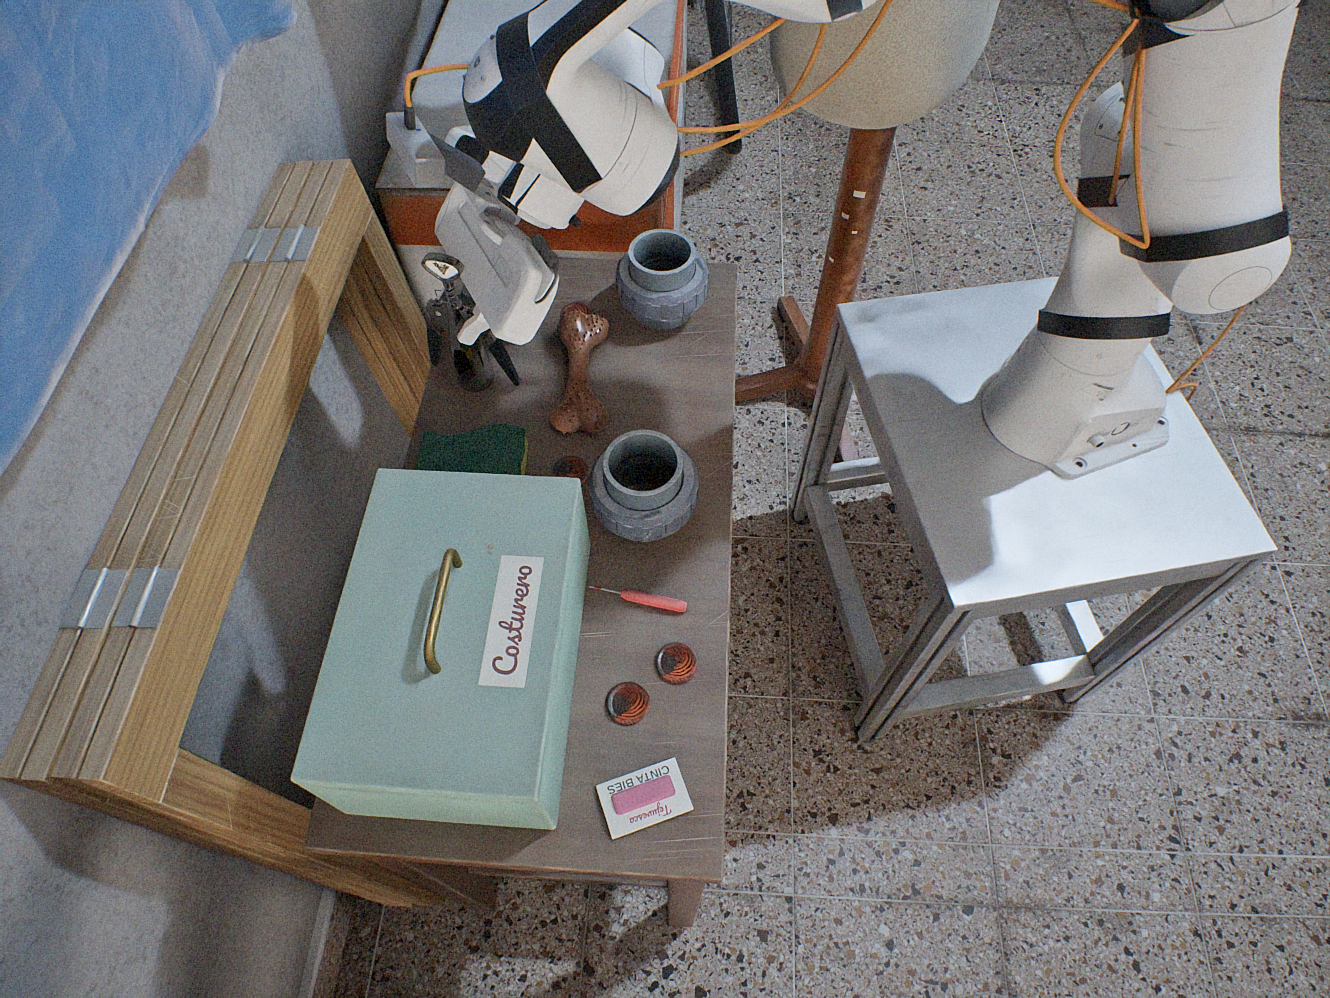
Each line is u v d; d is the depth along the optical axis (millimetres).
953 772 1303
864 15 884
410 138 686
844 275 1405
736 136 785
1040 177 2064
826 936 1183
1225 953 1159
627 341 958
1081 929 1181
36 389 454
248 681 919
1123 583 914
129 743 592
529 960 1171
